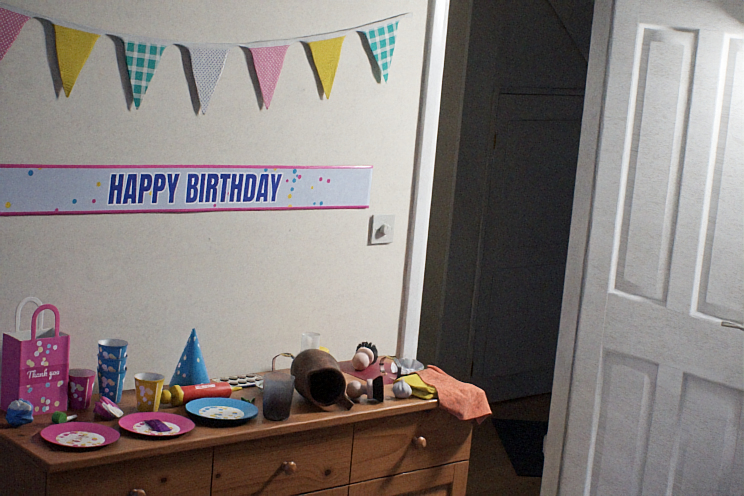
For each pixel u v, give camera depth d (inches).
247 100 155.13
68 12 139.43
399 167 171.09
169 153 150.01
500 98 262.21
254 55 154.18
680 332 185.23
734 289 178.91
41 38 138.10
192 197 152.65
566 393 201.79
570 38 271.73
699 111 181.28
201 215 154.08
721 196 179.65
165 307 153.29
